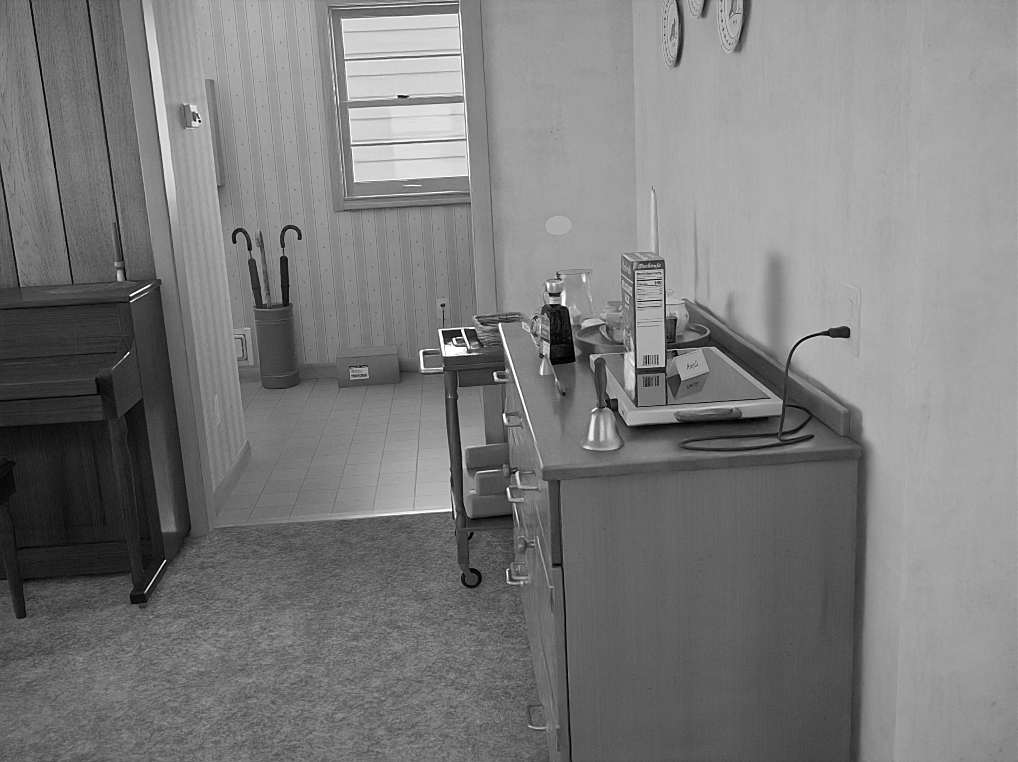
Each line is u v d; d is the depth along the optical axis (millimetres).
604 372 1681
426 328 6036
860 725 1786
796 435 1712
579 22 3407
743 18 2178
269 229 5846
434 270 5962
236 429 4374
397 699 2573
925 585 1583
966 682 1627
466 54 3396
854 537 1699
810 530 1691
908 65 1442
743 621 1720
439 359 6071
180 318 3534
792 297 1997
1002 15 1395
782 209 2022
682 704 1748
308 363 6037
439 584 3213
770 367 2042
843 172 1702
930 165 1435
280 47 5627
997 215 1457
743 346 2223
